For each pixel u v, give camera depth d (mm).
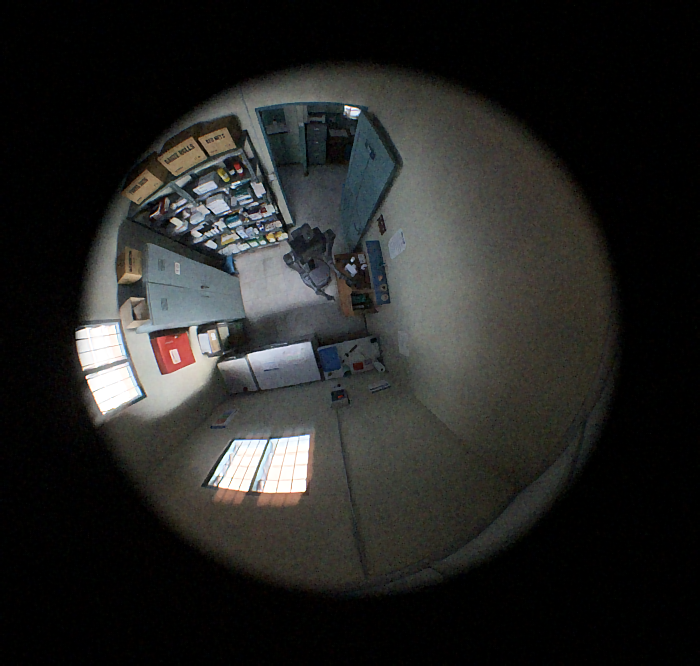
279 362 1735
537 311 246
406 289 1105
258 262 2167
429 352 970
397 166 551
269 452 854
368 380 1827
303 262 1320
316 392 1723
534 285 239
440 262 672
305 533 251
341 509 395
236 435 934
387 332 1731
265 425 1123
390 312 1522
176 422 684
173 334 949
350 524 309
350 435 961
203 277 1209
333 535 252
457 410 708
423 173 476
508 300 355
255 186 810
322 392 1705
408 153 465
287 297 2402
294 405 1471
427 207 590
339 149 1618
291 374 1795
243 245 1745
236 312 1959
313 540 219
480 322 514
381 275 1393
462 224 443
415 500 378
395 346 1574
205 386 1307
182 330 1098
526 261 243
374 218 1259
